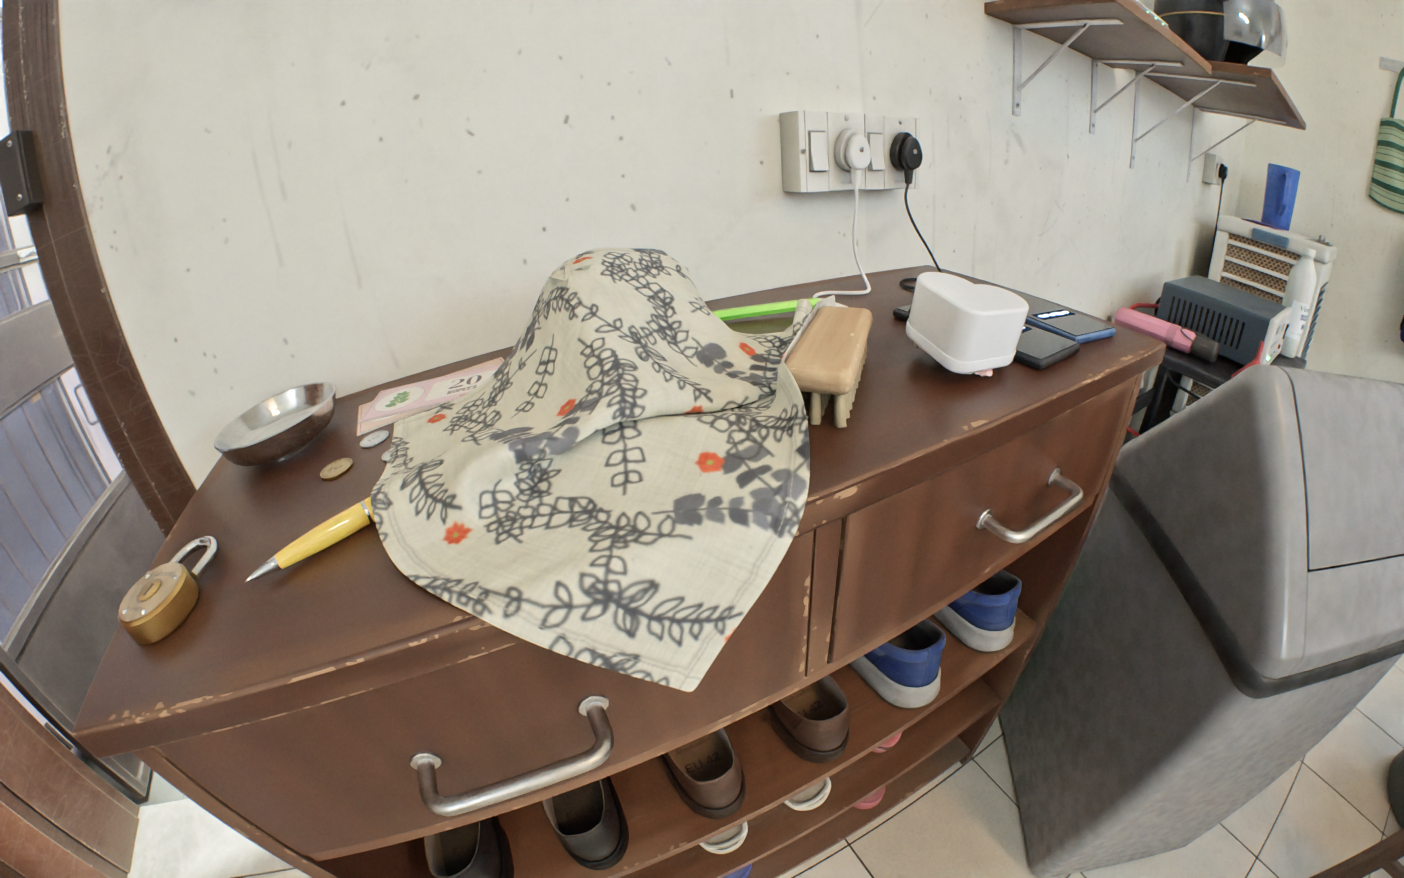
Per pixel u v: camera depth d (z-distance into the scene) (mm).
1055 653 710
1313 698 301
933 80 534
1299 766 585
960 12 500
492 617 188
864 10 455
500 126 376
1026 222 721
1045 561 583
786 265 569
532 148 398
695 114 446
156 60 197
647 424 282
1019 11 474
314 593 196
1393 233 713
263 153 288
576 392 292
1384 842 268
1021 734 784
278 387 376
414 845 372
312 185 323
